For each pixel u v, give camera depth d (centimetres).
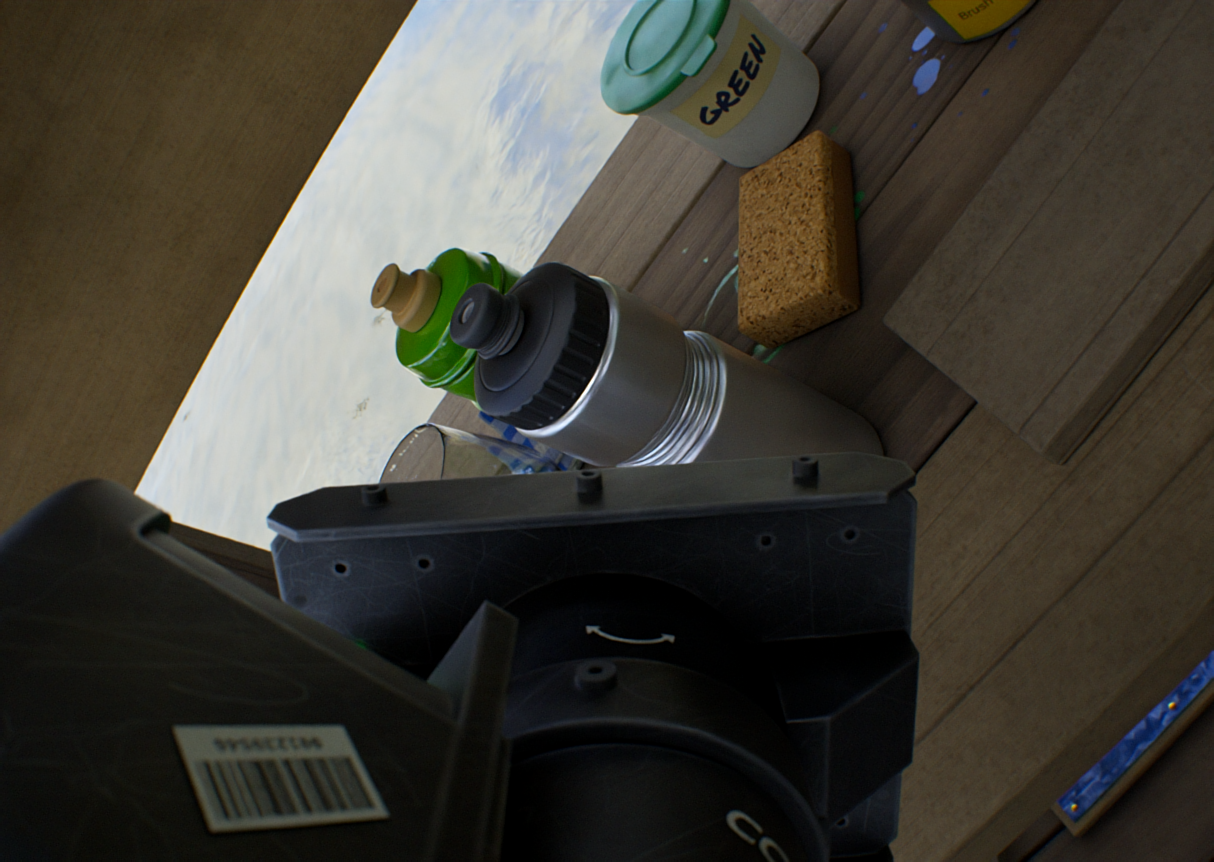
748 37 56.9
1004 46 50.7
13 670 7.4
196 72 61.9
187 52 61.0
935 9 50.6
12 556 8.4
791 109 60.1
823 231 52.3
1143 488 37.4
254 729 8.5
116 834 6.8
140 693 8.0
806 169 55.0
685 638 16.4
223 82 62.8
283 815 7.8
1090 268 40.1
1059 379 39.6
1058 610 38.4
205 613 9.4
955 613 42.0
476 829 9.3
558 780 12.6
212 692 8.6
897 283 51.1
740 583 18.2
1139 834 89.8
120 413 73.4
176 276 69.1
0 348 67.3
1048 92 47.4
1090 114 42.5
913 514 17.9
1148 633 35.3
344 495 18.1
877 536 18.0
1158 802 89.6
